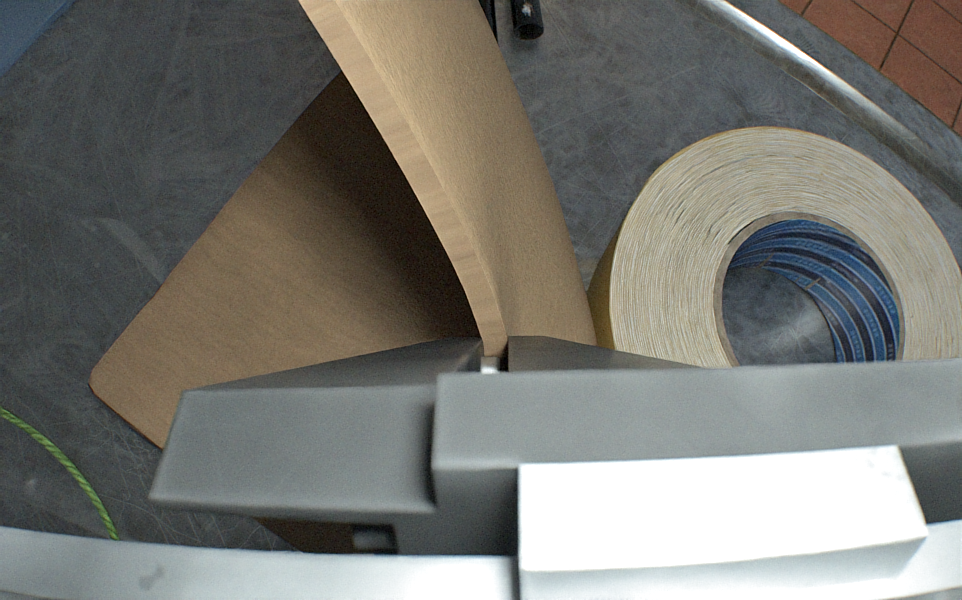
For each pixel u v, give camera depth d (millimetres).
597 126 295
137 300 258
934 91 1463
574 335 200
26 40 281
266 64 290
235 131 280
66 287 256
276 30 296
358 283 263
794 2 1486
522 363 74
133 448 243
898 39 1496
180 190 271
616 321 225
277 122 283
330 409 52
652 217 236
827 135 307
